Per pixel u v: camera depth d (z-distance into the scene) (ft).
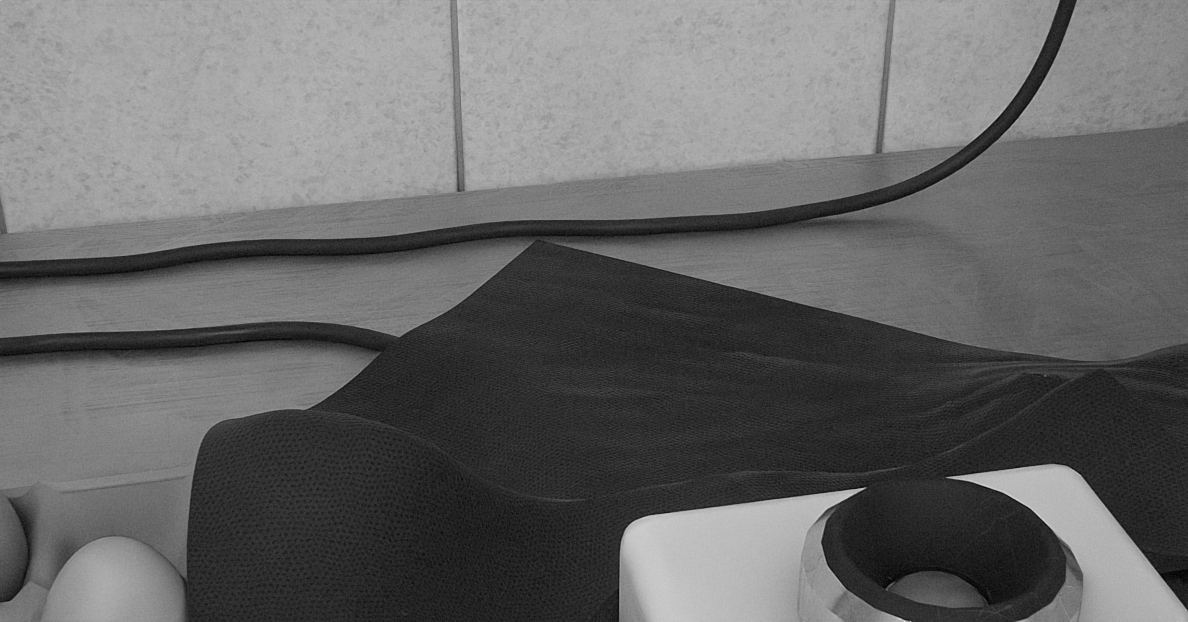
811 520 1.346
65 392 2.021
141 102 2.398
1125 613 1.250
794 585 1.277
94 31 2.335
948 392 1.949
